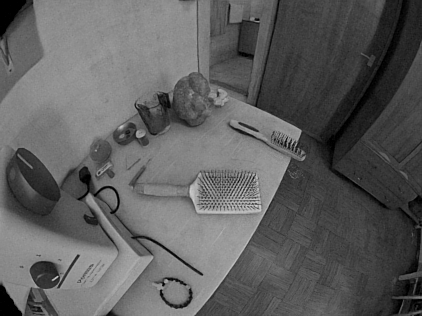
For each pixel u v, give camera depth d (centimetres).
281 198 109.6
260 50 118.0
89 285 10.7
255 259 84.3
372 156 82.8
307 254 85.0
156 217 27.5
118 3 16.8
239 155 37.3
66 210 11.5
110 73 29.3
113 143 37.3
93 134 33.9
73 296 9.4
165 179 32.4
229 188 30.4
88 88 25.9
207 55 58.7
